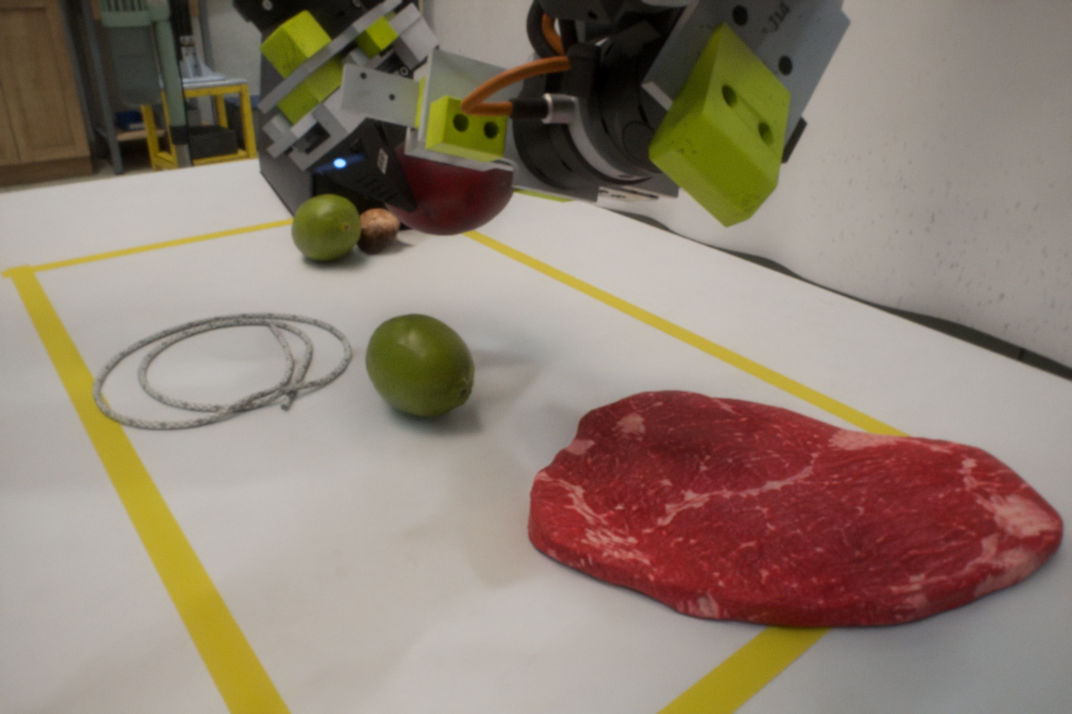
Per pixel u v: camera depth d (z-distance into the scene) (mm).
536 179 362
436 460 439
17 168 3456
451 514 398
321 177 739
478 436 463
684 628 334
